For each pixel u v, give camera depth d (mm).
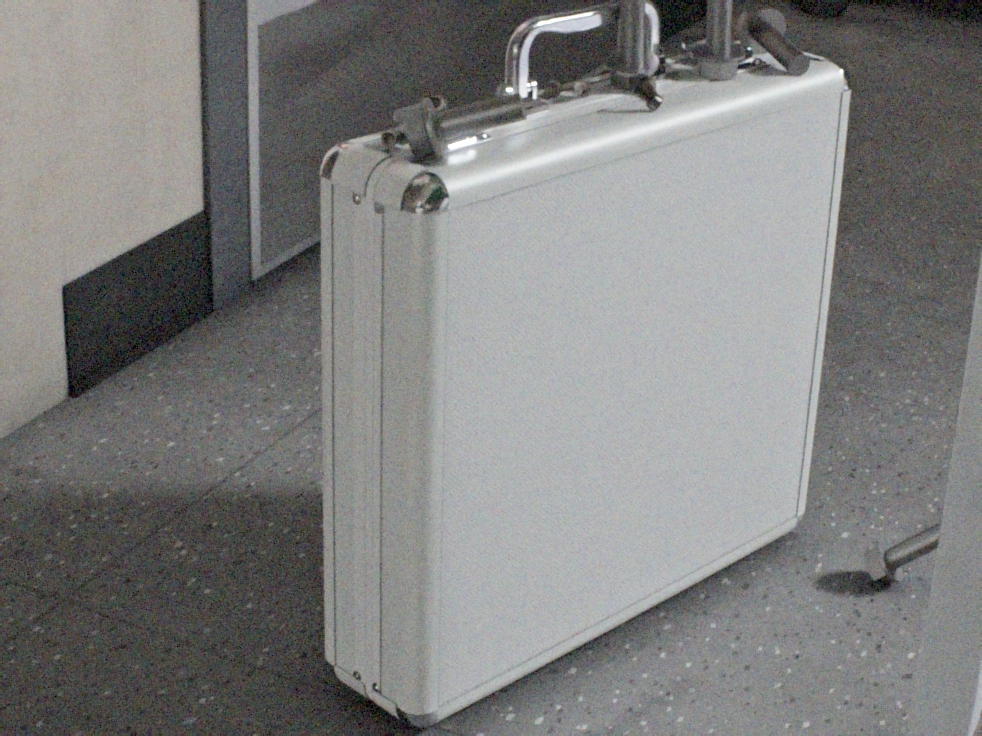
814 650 1288
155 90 1625
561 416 1163
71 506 1436
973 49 2744
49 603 1310
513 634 1201
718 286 1237
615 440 1211
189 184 1706
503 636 1195
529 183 1072
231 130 1735
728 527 1342
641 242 1164
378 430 1103
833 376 1692
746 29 1261
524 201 1075
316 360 1689
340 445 1137
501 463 1137
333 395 1128
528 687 1240
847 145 2299
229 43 1699
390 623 1151
